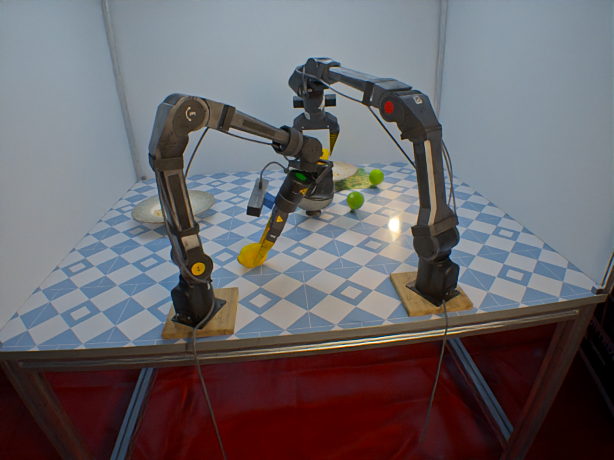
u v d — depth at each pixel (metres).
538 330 1.875
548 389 0.923
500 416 1.209
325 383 1.652
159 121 0.589
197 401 1.575
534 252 0.951
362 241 1.044
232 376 1.704
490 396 1.282
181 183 0.625
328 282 0.870
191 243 0.663
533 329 1.885
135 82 1.454
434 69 1.553
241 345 0.716
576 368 1.618
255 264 0.901
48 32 0.954
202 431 1.440
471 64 1.298
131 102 1.487
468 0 1.253
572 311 0.808
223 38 1.419
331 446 1.370
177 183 0.621
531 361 1.687
